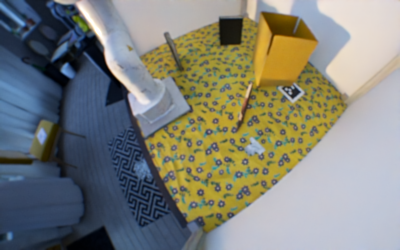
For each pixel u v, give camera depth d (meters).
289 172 0.415
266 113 0.499
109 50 0.227
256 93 0.532
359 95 0.442
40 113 0.926
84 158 1.079
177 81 0.552
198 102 0.513
